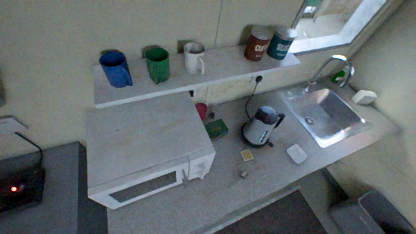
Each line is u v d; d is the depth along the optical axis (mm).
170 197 835
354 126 1350
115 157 646
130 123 738
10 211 721
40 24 518
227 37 813
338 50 1303
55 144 913
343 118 1418
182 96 862
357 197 1557
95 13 545
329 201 1821
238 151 1023
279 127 1164
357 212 1466
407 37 1167
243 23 788
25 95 660
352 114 1355
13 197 763
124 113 763
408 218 1401
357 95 1383
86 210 848
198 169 797
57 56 598
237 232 1556
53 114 768
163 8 609
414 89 1193
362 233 1487
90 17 548
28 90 650
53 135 861
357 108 1370
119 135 700
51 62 605
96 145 664
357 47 1382
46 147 906
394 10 1185
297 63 846
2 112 679
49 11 503
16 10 479
